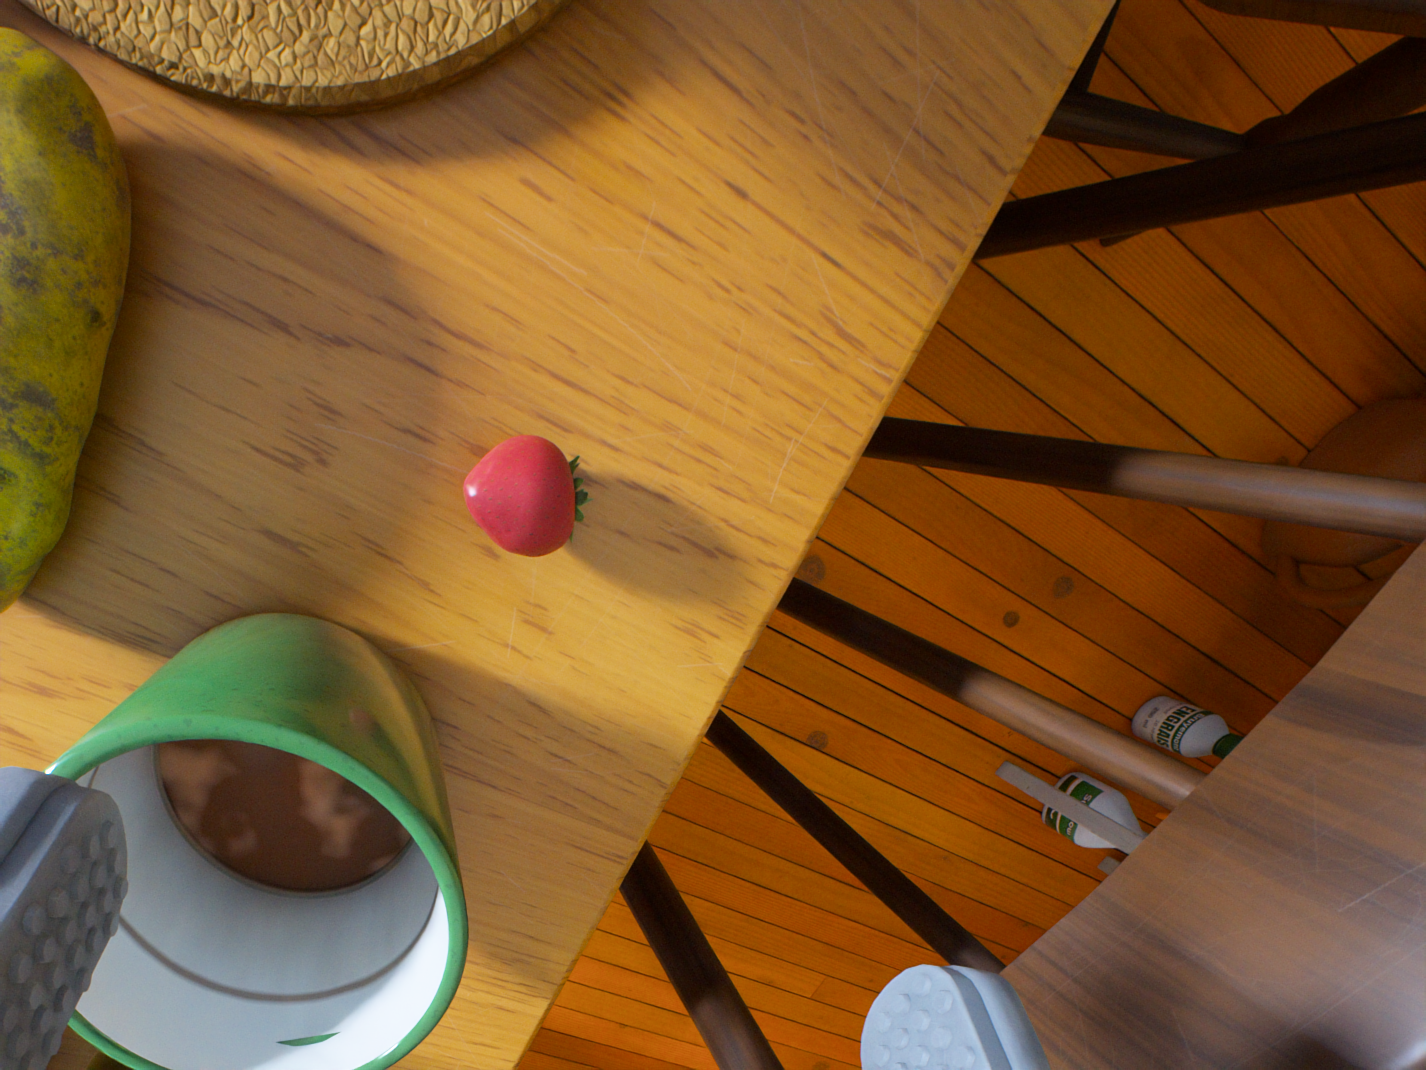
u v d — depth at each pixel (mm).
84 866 81
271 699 132
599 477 190
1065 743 241
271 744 124
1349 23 385
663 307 172
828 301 175
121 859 89
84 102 130
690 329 175
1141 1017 202
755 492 196
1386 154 186
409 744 159
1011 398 827
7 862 71
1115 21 672
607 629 211
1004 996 94
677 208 163
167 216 155
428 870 196
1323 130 543
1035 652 996
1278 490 202
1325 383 855
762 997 1291
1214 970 193
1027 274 767
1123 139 586
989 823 1141
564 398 180
